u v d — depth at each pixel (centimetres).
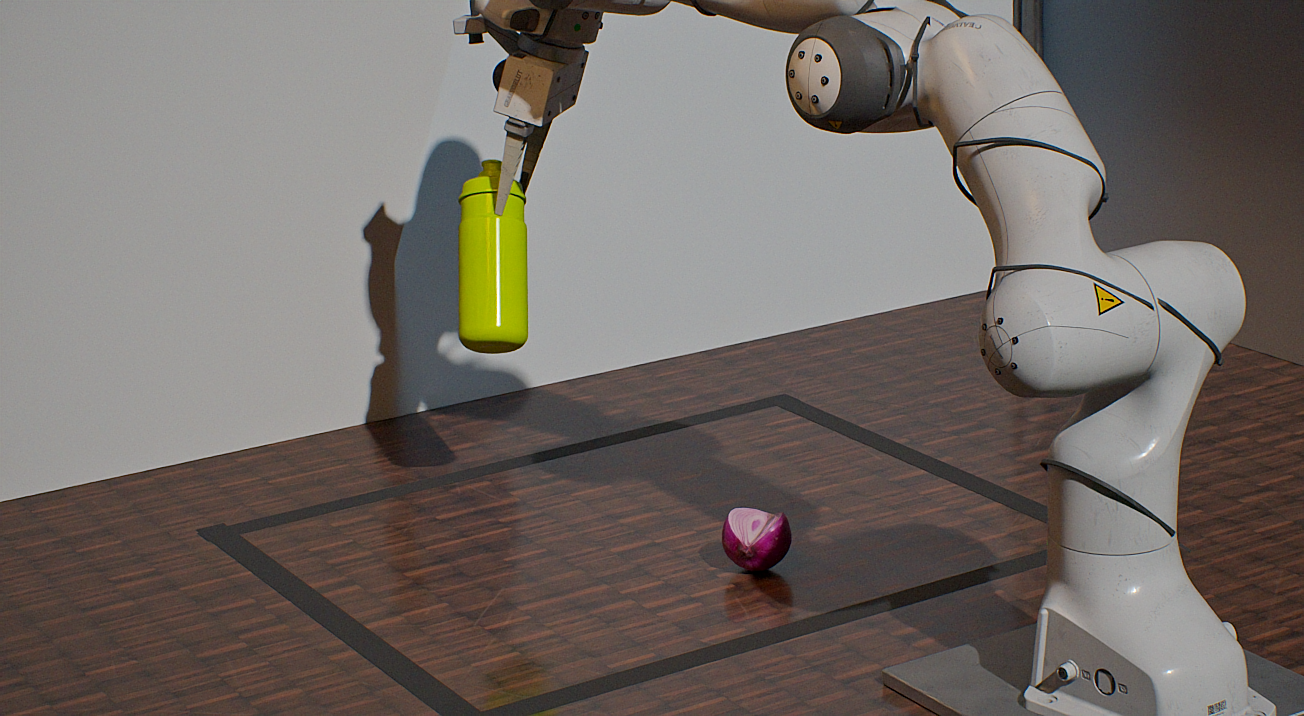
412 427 308.8
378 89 301.7
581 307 323.1
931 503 275.5
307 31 295.3
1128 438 215.1
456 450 299.7
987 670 229.0
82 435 292.3
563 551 266.4
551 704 229.7
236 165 294.6
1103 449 215.0
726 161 329.5
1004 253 214.4
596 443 299.8
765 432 301.1
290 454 300.9
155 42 286.2
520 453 297.6
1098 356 208.2
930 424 301.3
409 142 305.4
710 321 333.9
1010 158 215.9
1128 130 336.7
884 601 249.5
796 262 338.9
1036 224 212.8
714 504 278.1
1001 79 218.0
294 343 303.5
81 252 287.3
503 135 311.7
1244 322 324.5
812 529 269.5
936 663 231.0
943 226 350.4
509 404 315.9
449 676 236.7
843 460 290.3
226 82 291.6
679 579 257.5
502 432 305.4
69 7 280.2
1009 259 213.0
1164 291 211.9
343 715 229.4
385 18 300.1
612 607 251.1
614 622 247.4
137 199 289.3
